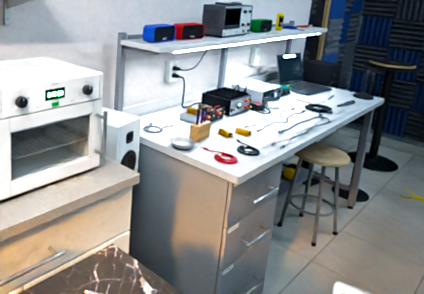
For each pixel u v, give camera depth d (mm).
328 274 2226
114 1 1885
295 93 2718
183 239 1738
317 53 3417
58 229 1107
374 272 2261
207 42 1929
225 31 2105
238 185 1567
